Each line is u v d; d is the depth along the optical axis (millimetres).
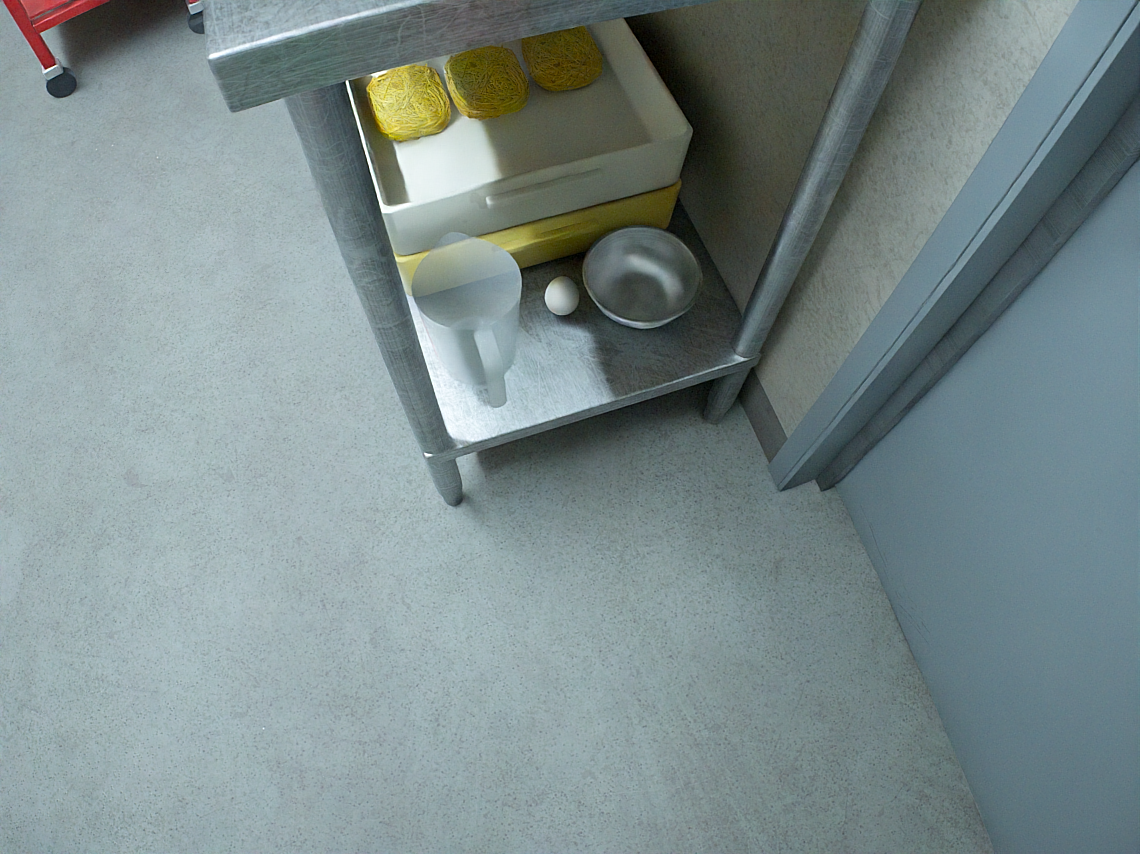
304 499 1124
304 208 1358
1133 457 551
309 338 1242
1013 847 836
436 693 1006
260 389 1202
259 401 1193
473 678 1015
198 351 1233
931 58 553
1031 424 669
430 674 1017
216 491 1129
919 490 895
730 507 1116
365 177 496
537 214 934
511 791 951
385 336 663
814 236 748
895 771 949
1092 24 392
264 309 1267
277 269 1301
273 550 1091
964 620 861
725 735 979
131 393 1201
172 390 1203
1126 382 541
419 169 980
